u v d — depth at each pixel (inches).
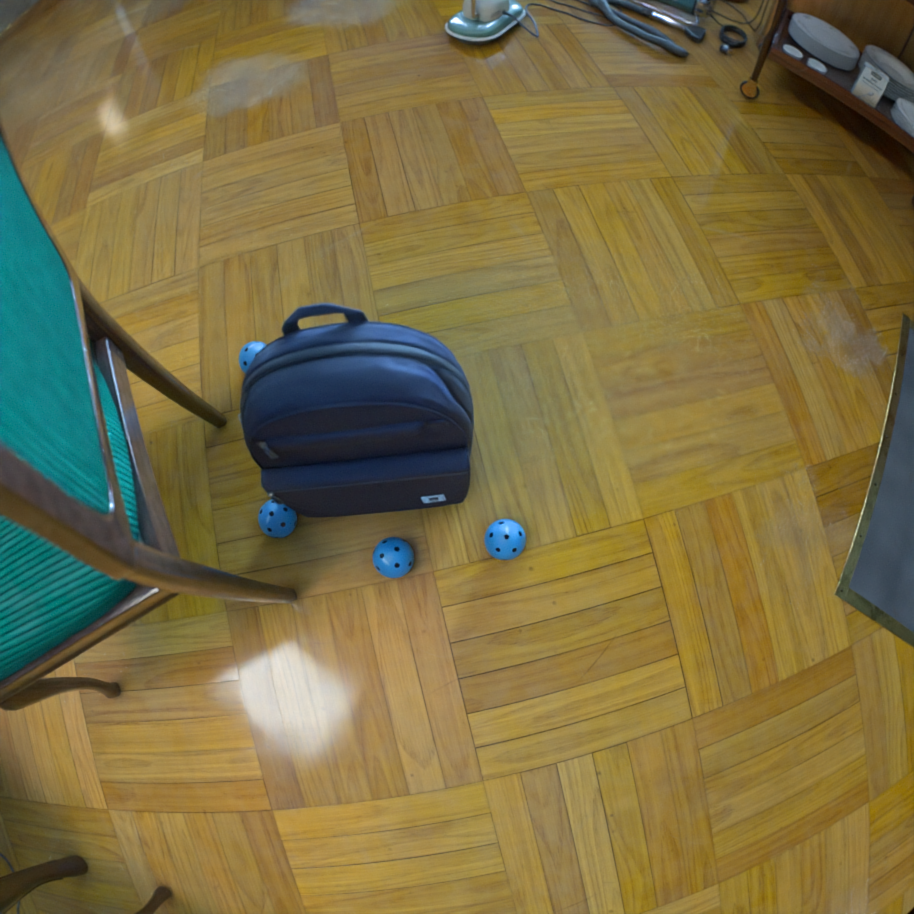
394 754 36.53
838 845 31.00
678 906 31.11
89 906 31.12
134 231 51.74
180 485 43.07
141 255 50.59
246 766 36.29
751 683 36.65
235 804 35.30
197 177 53.51
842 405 43.02
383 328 27.73
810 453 41.85
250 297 48.07
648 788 34.78
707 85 56.40
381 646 38.97
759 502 40.87
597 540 40.66
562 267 47.73
